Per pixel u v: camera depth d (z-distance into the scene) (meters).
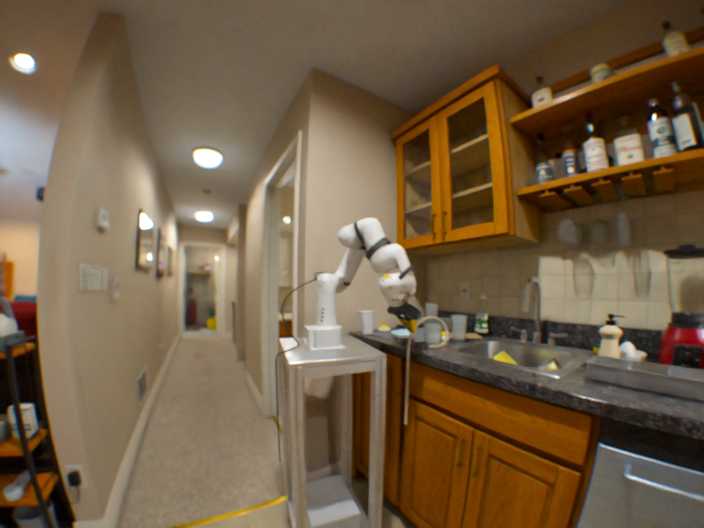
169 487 1.194
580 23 0.831
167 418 1.952
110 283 1.254
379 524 0.868
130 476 1.208
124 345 1.490
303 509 0.763
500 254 1.310
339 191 1.420
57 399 0.737
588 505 0.468
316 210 1.347
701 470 0.293
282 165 1.759
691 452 0.317
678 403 0.390
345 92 1.436
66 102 0.718
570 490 0.513
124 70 1.001
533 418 0.622
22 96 1.017
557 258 1.066
